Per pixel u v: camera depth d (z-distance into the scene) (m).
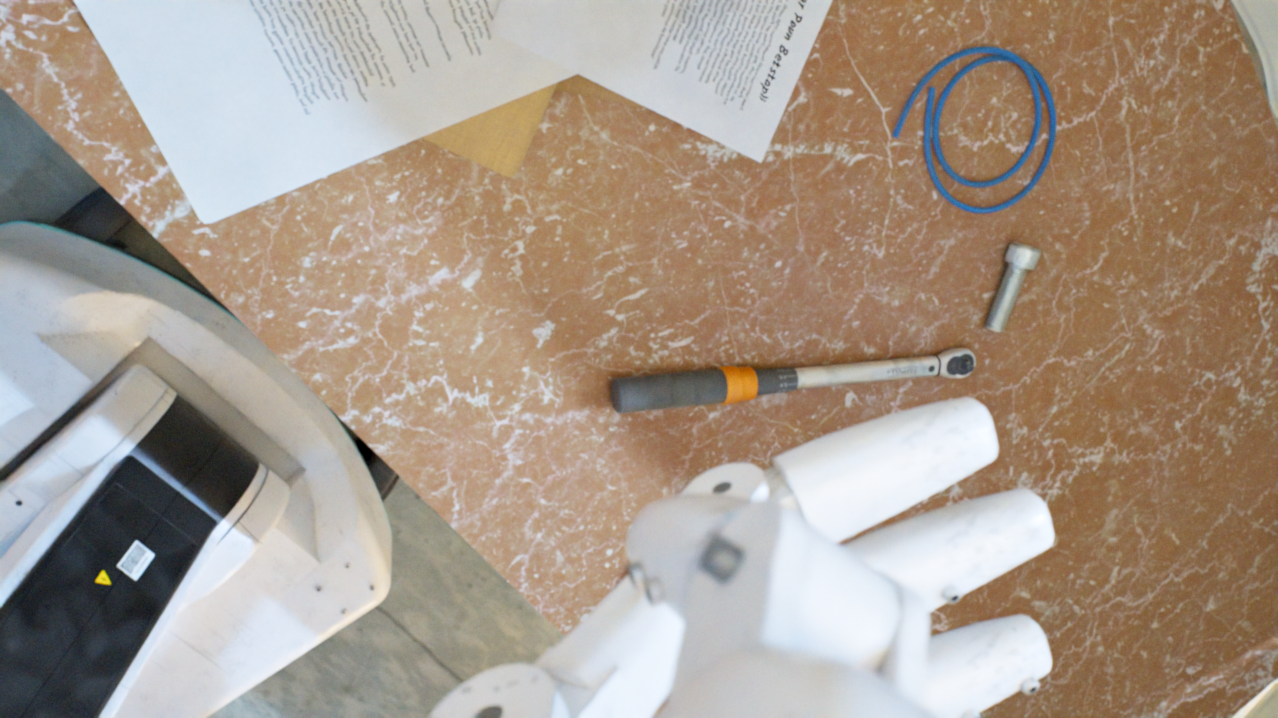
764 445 0.757
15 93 0.544
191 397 1.049
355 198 0.614
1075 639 0.923
